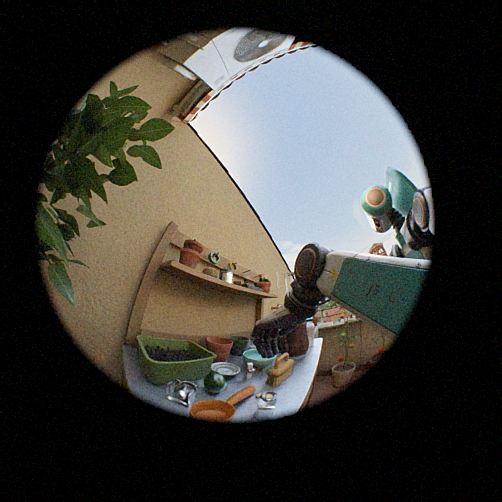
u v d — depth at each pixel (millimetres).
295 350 227
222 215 914
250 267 934
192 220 658
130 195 393
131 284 285
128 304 239
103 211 272
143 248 382
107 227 276
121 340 135
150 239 422
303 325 302
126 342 130
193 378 102
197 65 145
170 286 408
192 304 442
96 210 245
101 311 142
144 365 72
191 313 414
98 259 213
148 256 388
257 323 168
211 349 248
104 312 149
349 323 550
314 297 123
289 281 1644
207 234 711
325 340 624
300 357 200
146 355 89
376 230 250
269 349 141
